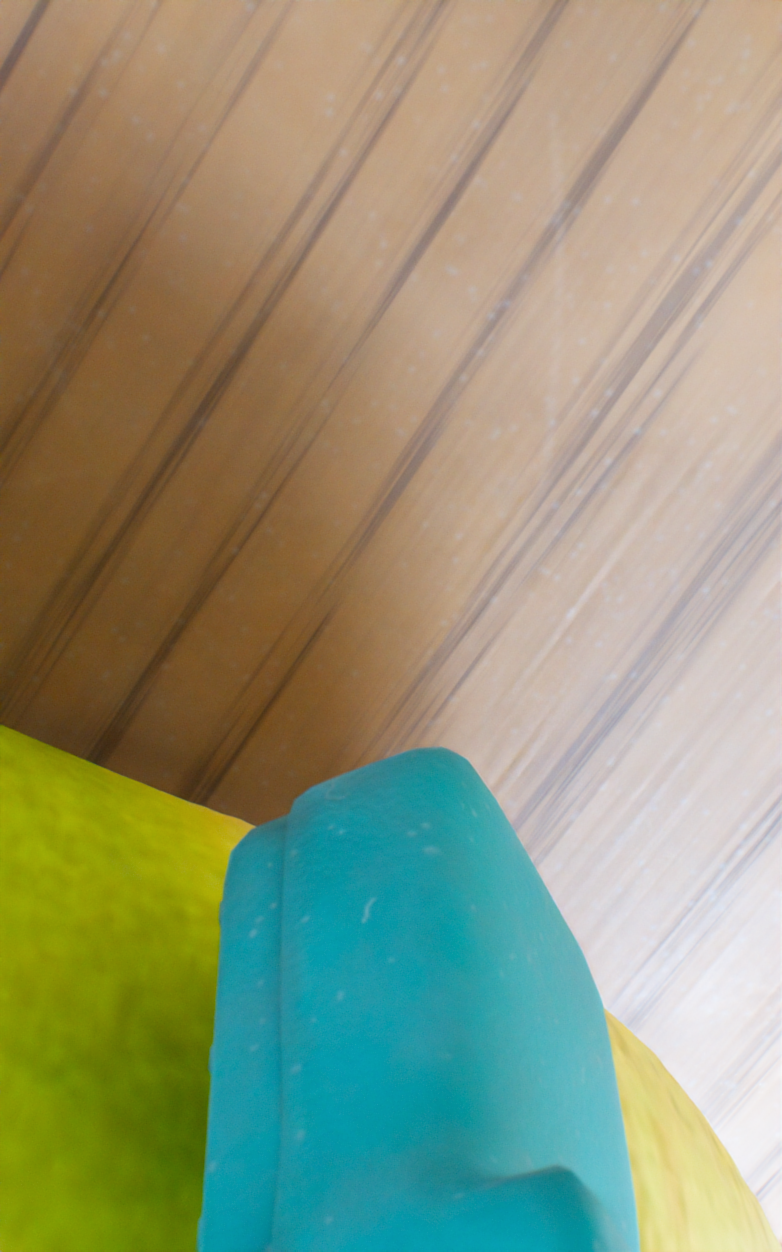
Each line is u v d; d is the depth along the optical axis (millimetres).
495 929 80
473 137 121
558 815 145
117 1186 90
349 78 118
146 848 106
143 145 119
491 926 80
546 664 139
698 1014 155
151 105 118
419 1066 72
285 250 123
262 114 119
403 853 81
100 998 95
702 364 129
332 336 126
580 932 150
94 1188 90
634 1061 113
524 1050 77
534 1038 79
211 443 128
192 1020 97
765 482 134
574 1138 79
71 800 106
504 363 128
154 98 118
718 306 127
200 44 116
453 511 132
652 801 145
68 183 120
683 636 139
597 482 132
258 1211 69
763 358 129
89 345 125
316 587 134
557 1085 79
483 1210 64
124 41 116
